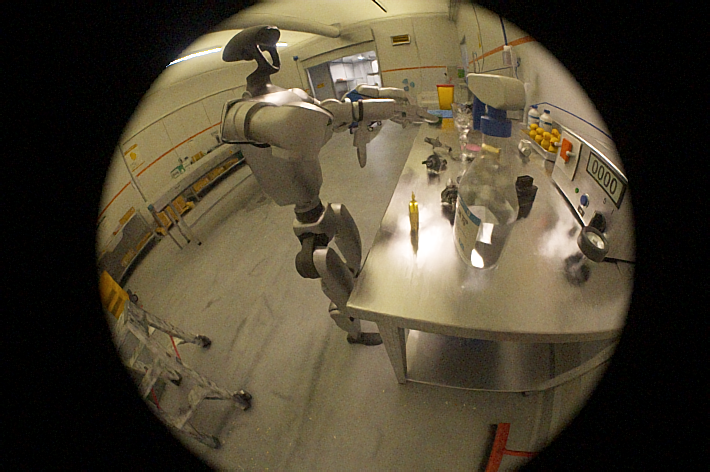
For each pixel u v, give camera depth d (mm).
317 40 4048
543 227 268
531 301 193
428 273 257
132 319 457
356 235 791
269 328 1187
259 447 635
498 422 580
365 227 1740
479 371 629
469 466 461
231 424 722
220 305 1394
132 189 2383
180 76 2273
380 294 249
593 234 185
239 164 5275
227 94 4117
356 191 2239
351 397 831
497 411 622
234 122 231
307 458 606
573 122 493
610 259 180
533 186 295
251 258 1748
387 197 2026
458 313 210
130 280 2140
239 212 2571
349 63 6689
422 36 3395
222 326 1242
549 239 248
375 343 1004
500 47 1023
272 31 237
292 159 220
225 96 4084
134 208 2494
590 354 365
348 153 3345
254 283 1506
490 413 627
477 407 669
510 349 649
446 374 658
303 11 2062
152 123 2348
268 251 1769
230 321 1267
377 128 4511
